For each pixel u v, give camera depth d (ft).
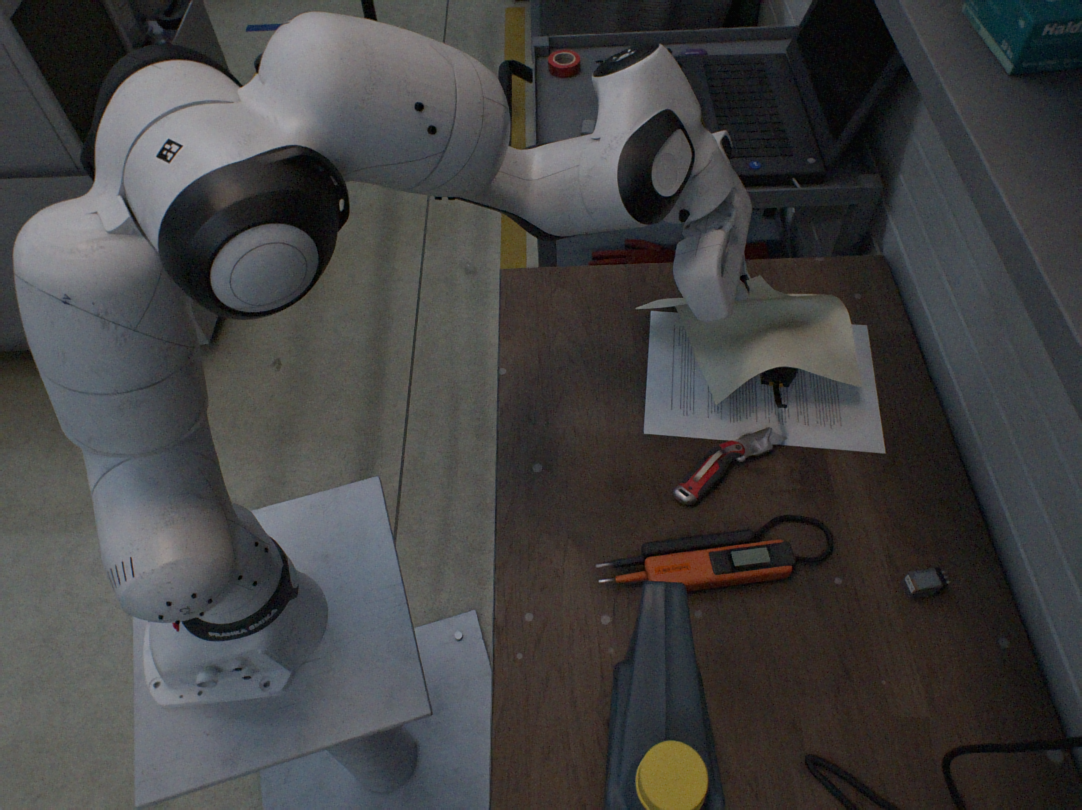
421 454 6.780
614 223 2.548
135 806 2.935
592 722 2.704
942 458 3.245
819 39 4.149
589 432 3.381
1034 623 2.831
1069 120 1.658
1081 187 1.539
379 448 6.831
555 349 3.650
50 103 5.362
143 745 3.058
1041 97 1.706
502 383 3.549
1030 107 1.688
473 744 5.379
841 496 3.162
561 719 2.713
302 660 3.208
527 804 2.566
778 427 3.357
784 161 3.974
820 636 2.844
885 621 2.867
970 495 3.144
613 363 3.591
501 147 1.993
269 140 1.636
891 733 2.649
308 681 3.175
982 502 3.152
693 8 5.590
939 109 1.768
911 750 2.616
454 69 1.850
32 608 6.106
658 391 3.488
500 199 2.538
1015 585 2.942
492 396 7.105
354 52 1.676
